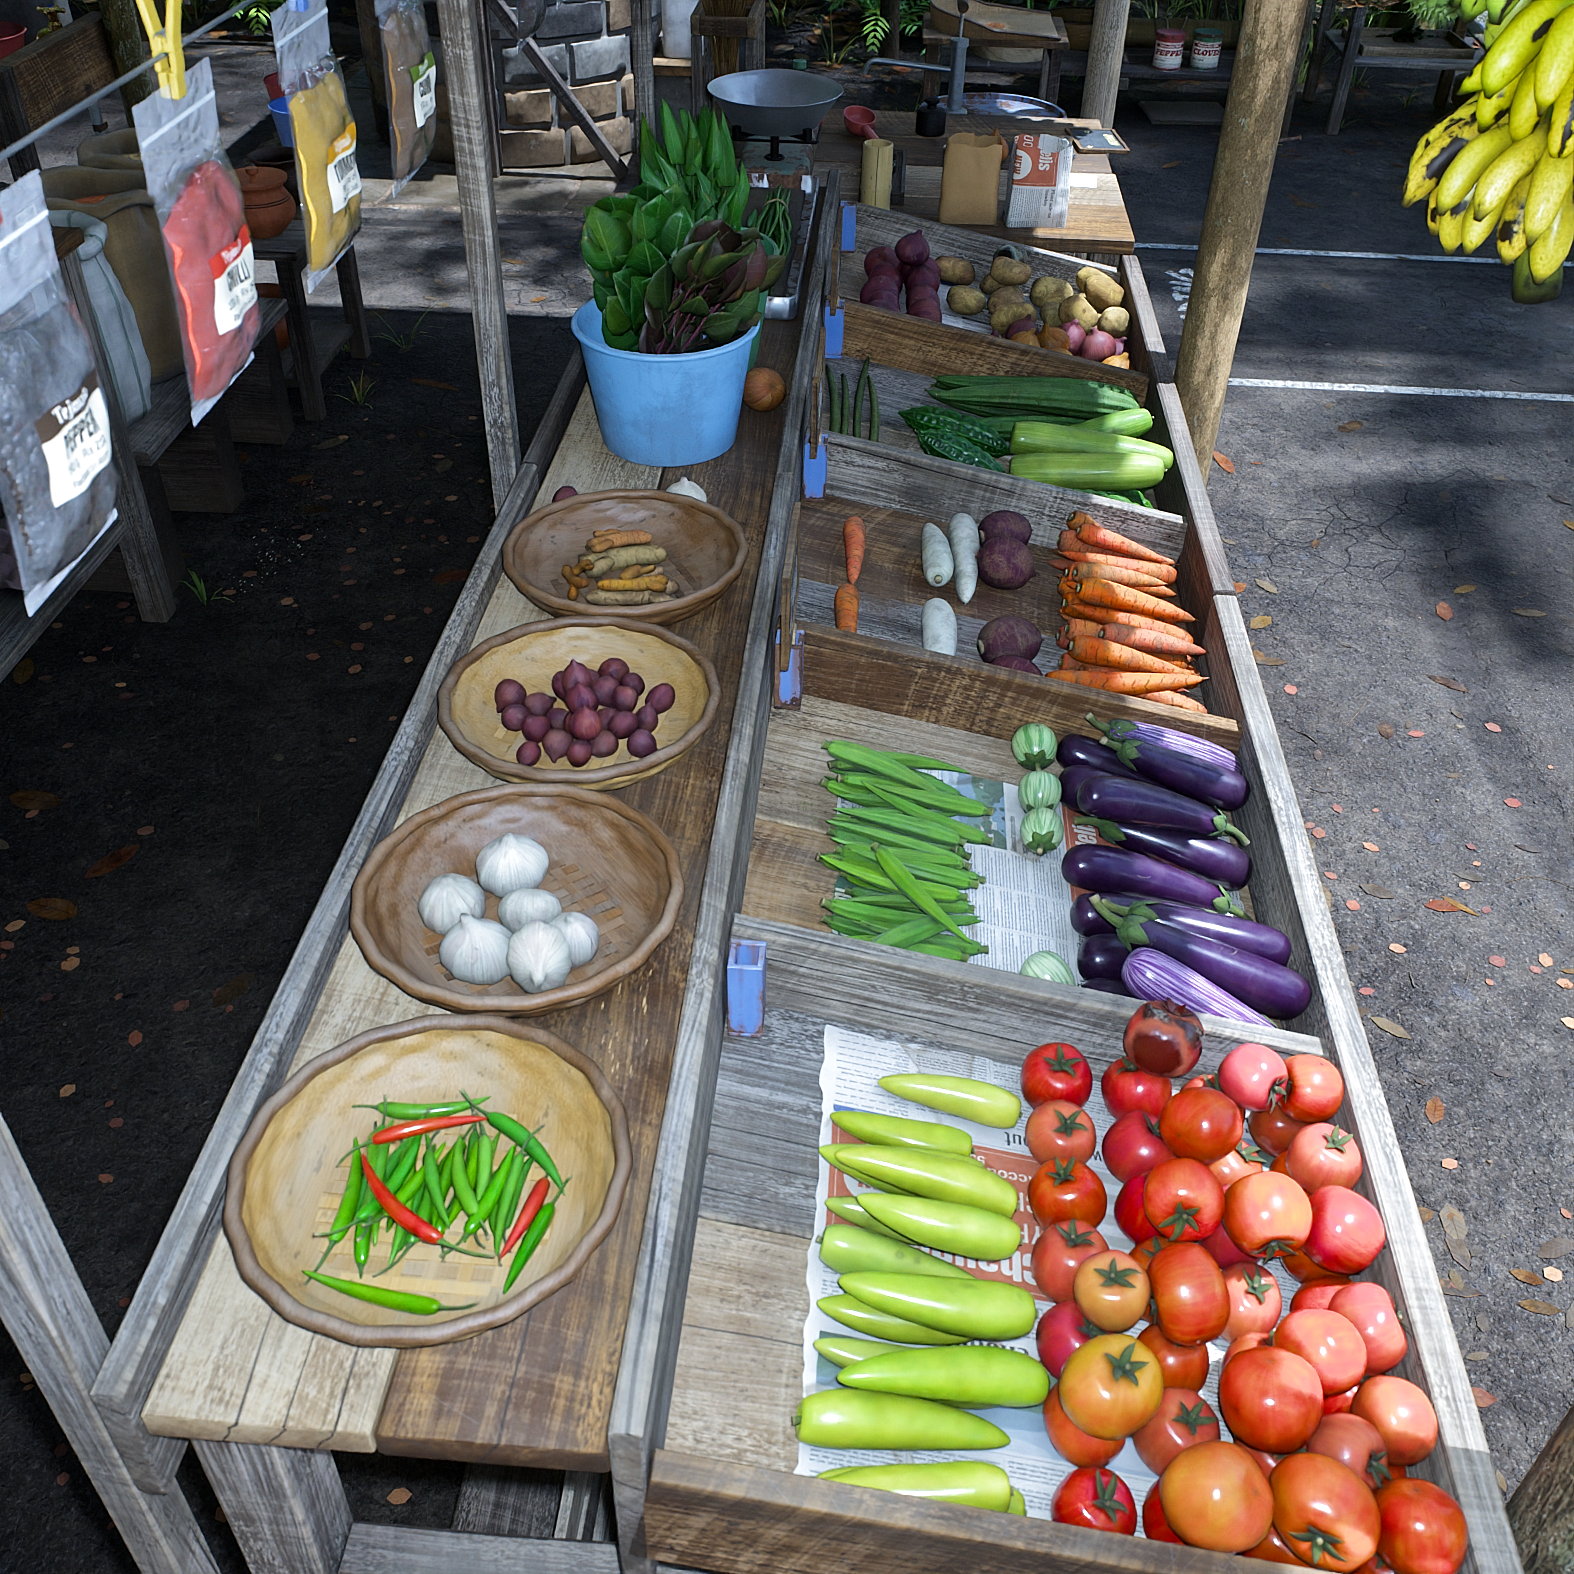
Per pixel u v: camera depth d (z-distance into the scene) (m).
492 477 1.754
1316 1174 1.154
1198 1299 1.019
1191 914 1.355
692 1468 0.881
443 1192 0.973
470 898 1.163
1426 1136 2.179
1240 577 3.389
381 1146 0.991
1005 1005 1.256
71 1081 2.211
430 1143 1.000
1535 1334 1.935
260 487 3.631
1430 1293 1.068
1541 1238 2.048
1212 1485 0.911
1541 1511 0.919
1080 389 2.214
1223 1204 1.090
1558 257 1.089
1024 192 2.694
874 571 1.861
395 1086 1.049
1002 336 2.535
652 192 1.719
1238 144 2.051
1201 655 1.843
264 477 3.671
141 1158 2.107
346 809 2.703
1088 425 2.124
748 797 1.353
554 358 4.252
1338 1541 0.911
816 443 1.821
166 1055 2.252
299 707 2.940
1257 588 3.353
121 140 3.390
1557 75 1.007
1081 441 2.075
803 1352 1.039
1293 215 5.327
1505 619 3.272
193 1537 1.024
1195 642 1.882
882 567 1.873
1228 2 7.039
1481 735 2.941
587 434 1.874
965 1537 0.887
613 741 1.345
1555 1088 2.253
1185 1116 1.139
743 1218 1.112
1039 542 2.006
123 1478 0.924
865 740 1.593
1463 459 3.867
